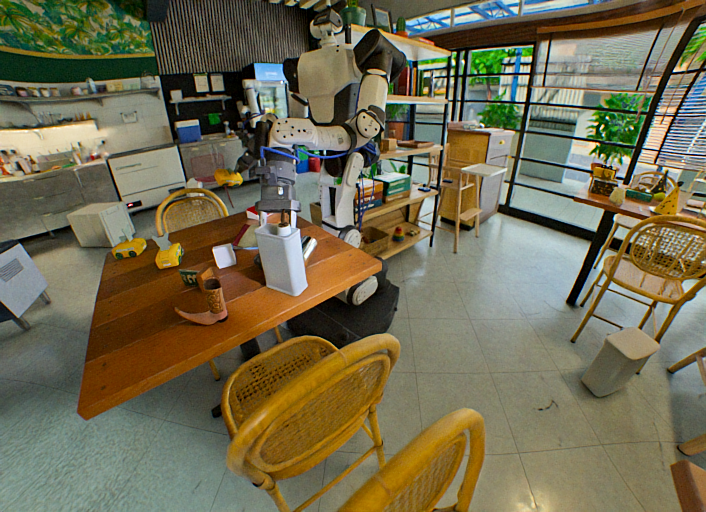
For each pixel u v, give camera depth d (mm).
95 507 705
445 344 1421
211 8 3563
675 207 1095
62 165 2807
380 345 410
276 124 606
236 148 4158
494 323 1543
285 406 312
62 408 993
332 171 1076
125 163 3166
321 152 1652
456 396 1141
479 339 1439
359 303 1403
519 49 4292
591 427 926
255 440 330
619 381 979
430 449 249
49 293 1806
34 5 2411
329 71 811
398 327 1552
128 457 852
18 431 900
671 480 736
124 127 3447
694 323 1366
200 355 498
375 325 1344
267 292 677
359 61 757
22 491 743
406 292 1848
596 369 1044
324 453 578
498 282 1915
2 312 1291
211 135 4369
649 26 1551
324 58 799
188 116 4026
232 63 4144
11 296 1338
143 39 3160
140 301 636
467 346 1400
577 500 715
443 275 2022
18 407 986
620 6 1674
